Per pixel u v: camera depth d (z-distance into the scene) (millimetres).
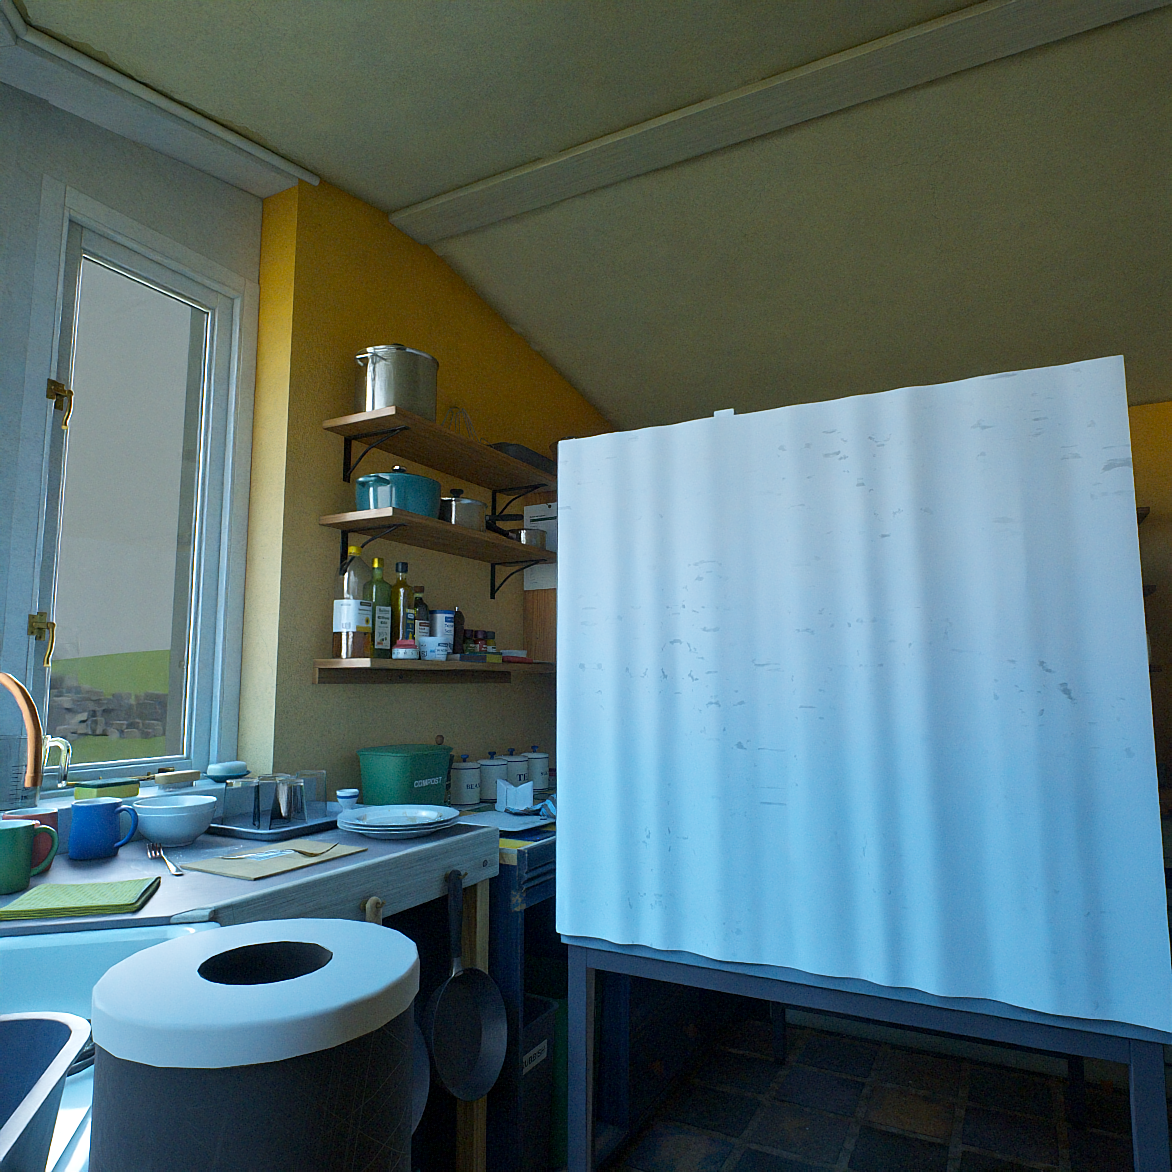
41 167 1574
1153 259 2272
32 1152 591
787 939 1255
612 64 1690
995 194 2086
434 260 2488
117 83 1586
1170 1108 2325
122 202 1726
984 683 1159
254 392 2004
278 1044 139
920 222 2206
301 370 1988
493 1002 1566
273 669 1877
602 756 1422
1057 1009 1068
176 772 1671
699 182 2127
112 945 1014
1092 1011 1054
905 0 1554
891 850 1191
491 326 2752
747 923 1276
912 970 1166
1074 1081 2238
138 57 1553
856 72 1732
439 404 2473
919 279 2440
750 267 2447
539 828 1939
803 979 1240
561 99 1803
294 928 191
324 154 1958
